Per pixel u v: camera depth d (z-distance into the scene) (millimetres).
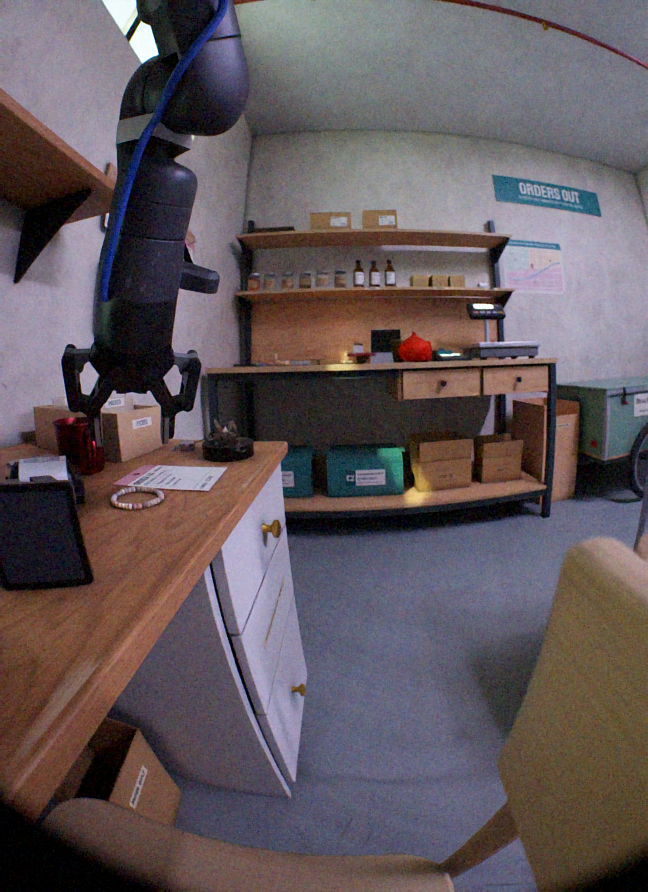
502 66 1569
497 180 2376
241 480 437
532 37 1274
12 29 211
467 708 537
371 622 948
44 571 135
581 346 2372
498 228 2365
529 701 63
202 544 254
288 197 2290
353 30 1360
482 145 2388
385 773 357
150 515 295
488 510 1819
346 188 2314
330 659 765
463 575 1199
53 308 613
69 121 537
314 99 1961
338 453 1803
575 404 1841
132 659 114
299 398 2249
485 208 2366
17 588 115
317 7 1175
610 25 991
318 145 2316
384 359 2011
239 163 2053
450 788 294
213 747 273
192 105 173
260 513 480
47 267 579
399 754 412
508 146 2402
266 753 280
